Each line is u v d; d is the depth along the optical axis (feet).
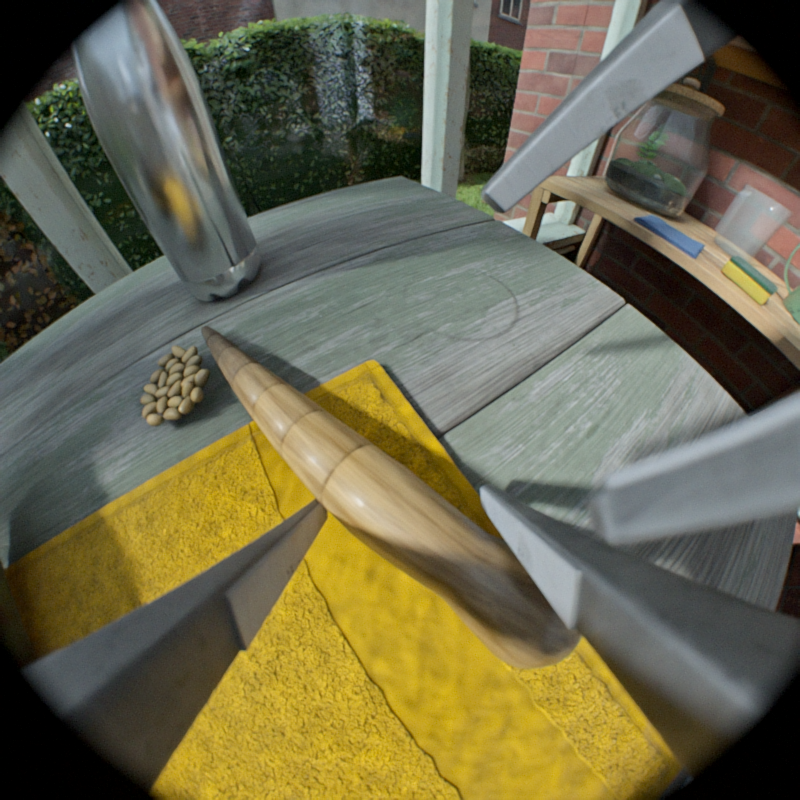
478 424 0.421
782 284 1.109
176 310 0.600
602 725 0.164
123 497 0.312
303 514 0.247
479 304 0.581
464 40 0.842
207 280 0.529
